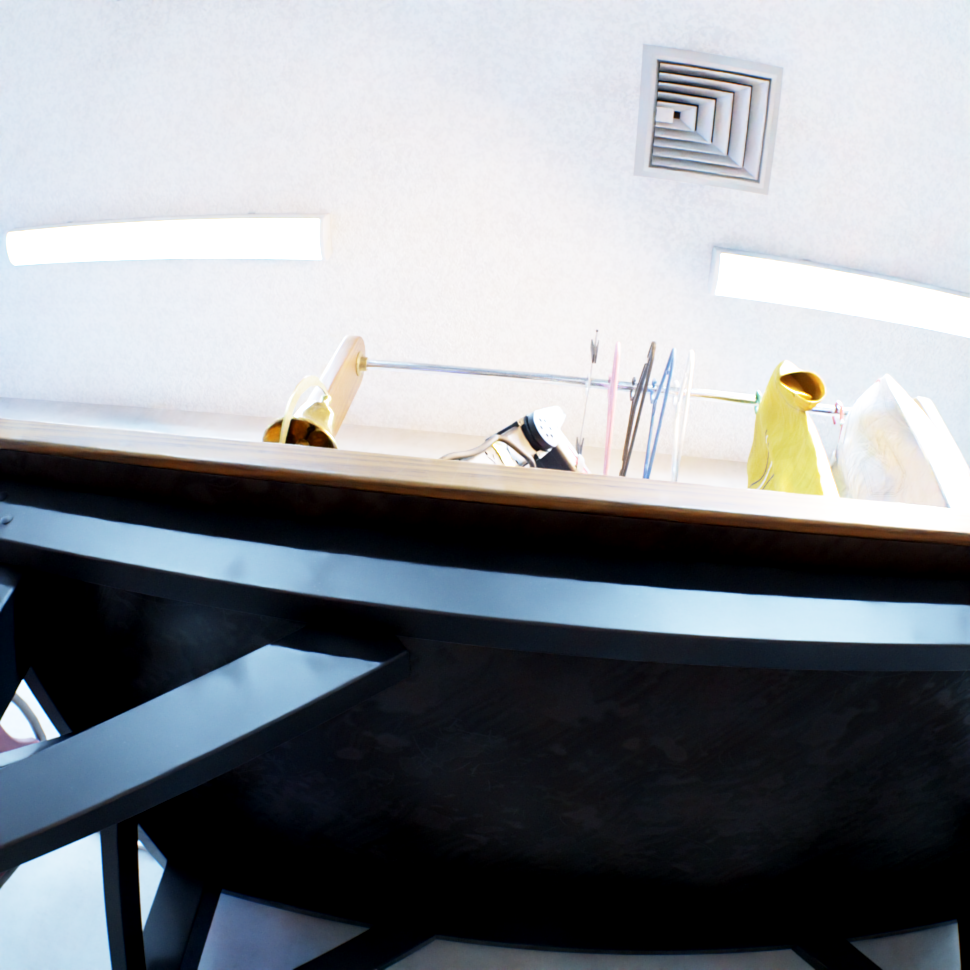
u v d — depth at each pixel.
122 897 0.919
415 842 1.096
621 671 0.762
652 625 0.594
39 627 0.696
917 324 1.980
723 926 1.147
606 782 0.905
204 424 2.584
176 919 1.059
